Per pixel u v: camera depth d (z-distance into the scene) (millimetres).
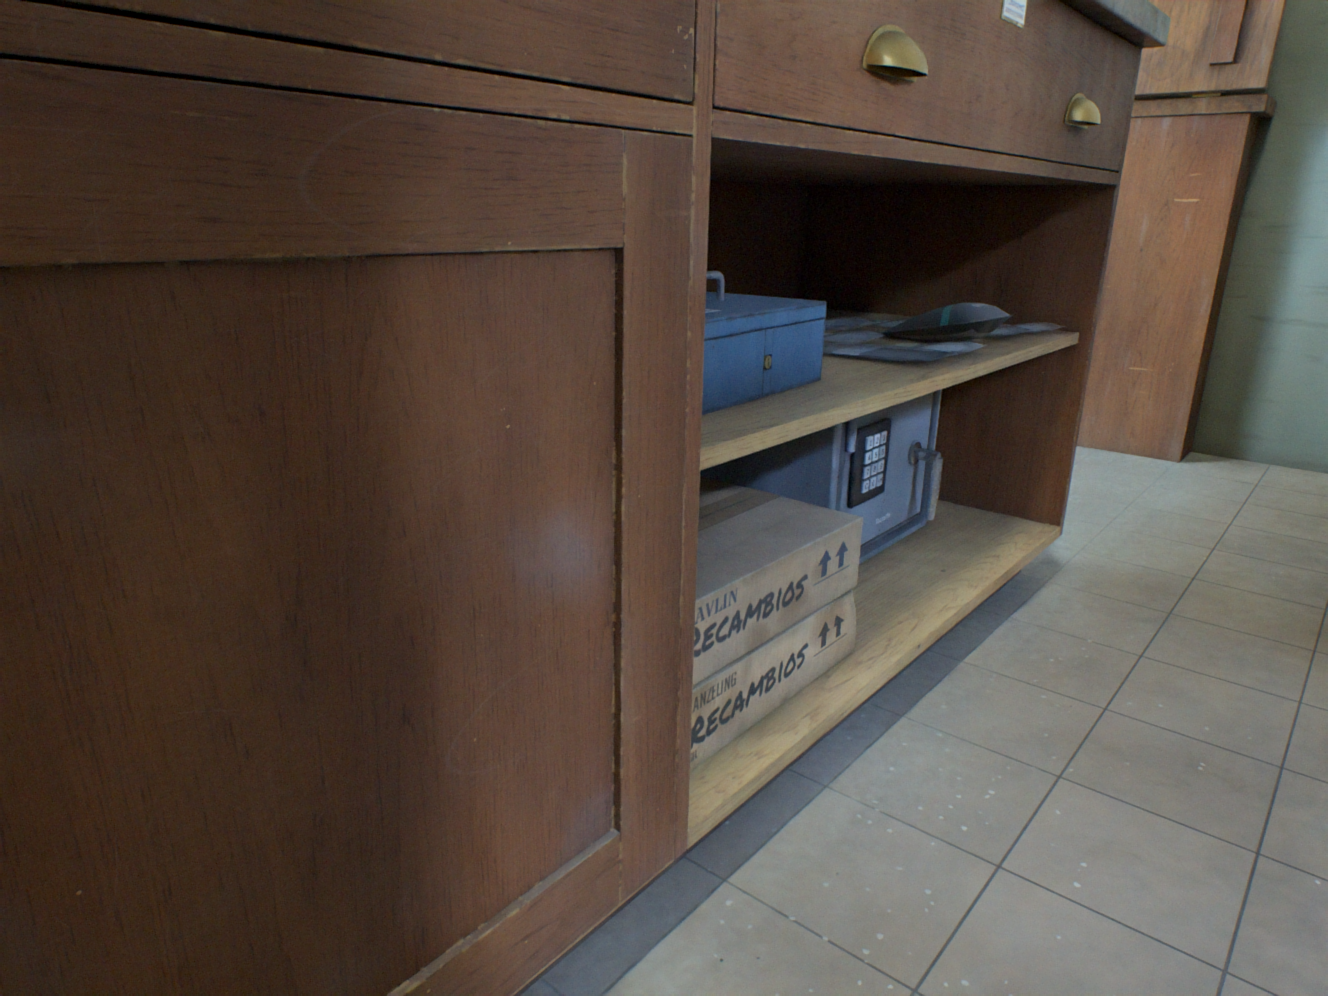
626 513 624
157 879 423
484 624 552
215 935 453
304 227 404
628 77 542
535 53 484
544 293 534
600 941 806
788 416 836
